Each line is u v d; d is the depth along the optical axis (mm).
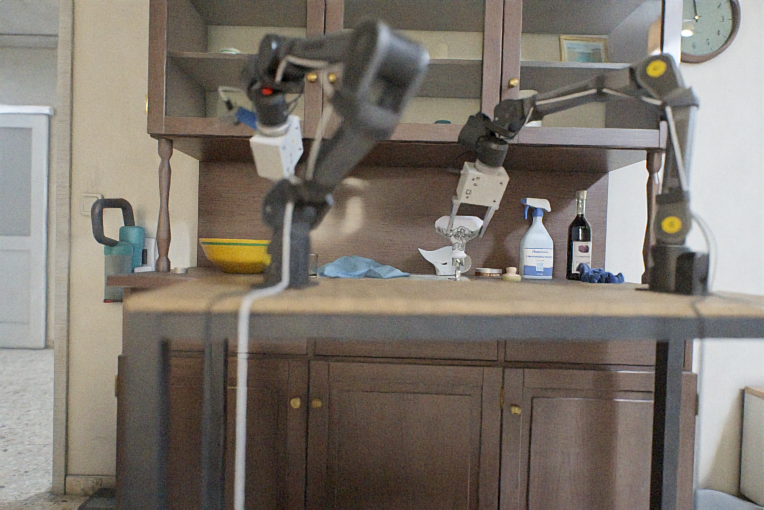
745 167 1486
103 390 1522
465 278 1270
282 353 1057
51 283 3533
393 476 1040
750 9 1475
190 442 1043
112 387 1521
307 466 1040
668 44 1119
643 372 1027
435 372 1032
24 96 3505
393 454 1038
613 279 1111
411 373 1032
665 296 666
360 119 492
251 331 492
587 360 1050
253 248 1149
